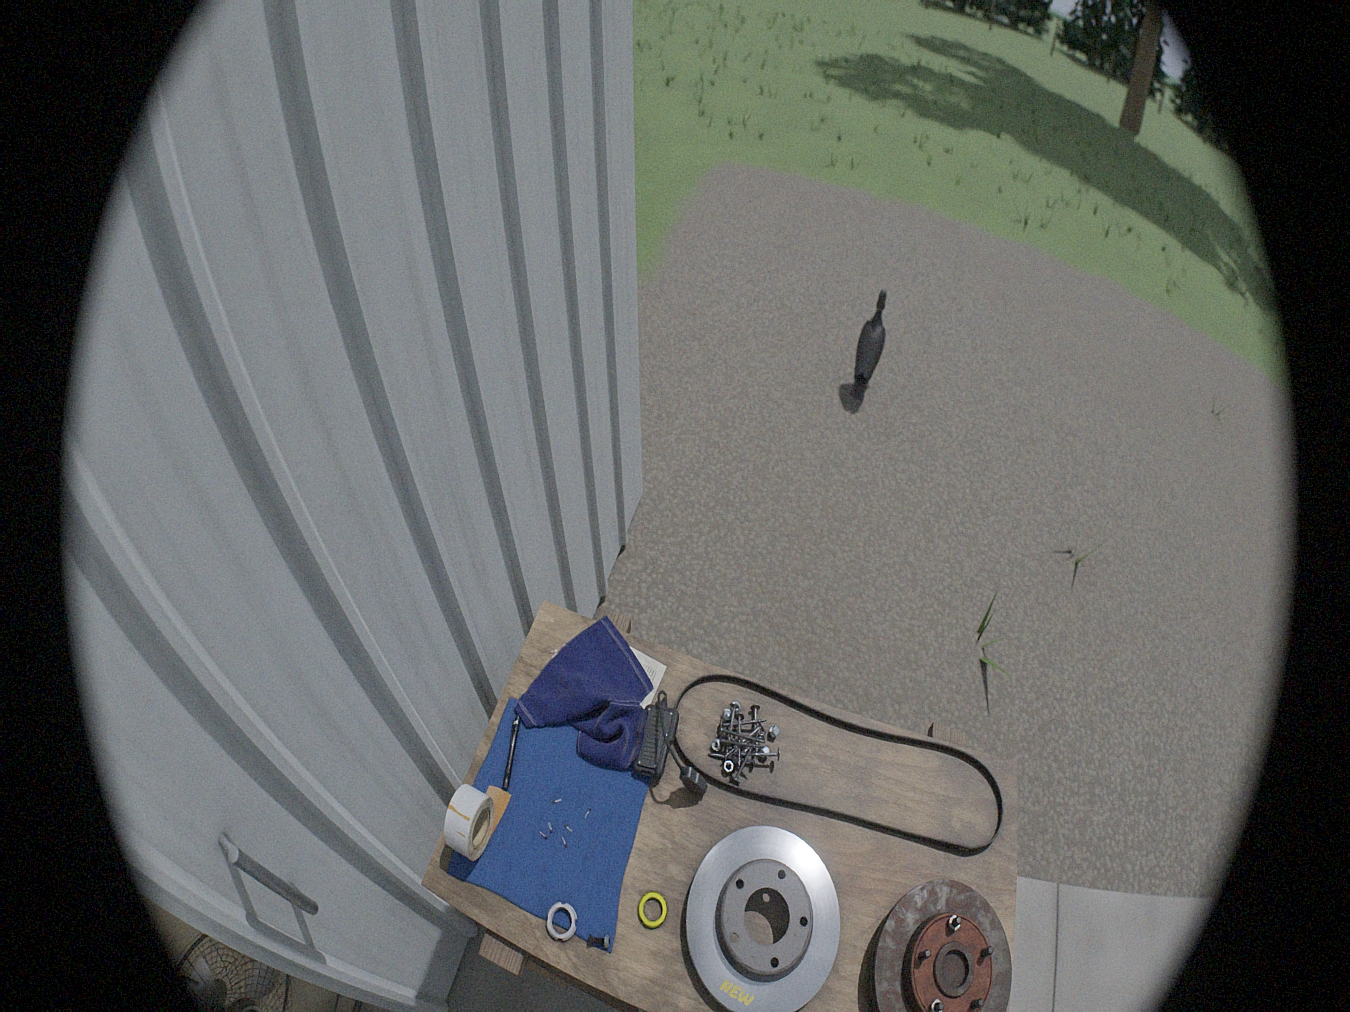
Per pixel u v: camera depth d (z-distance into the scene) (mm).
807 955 878
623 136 1539
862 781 1096
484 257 1031
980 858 983
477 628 1287
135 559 424
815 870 968
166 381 446
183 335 458
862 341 2909
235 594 594
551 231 1267
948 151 5966
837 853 1011
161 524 465
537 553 1556
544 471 1503
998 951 829
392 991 1034
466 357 1035
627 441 2182
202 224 448
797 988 845
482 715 1382
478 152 928
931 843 1011
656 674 1239
